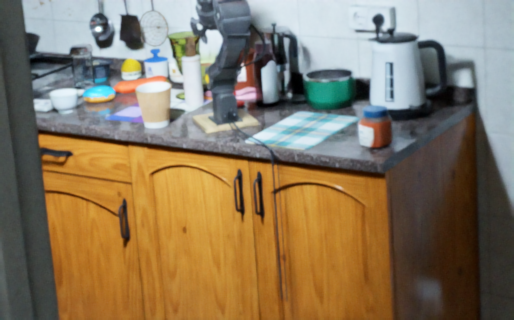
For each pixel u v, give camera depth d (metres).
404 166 3.291
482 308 3.816
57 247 3.938
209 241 3.591
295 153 3.321
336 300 3.396
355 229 3.305
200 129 3.586
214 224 3.565
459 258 3.646
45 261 1.144
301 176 3.354
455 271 3.629
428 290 3.481
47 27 4.513
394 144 3.315
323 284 3.407
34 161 1.121
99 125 3.706
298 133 3.468
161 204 3.656
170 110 3.656
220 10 3.332
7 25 1.079
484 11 3.573
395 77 3.504
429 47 3.524
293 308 3.484
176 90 4.021
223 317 3.633
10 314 1.093
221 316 3.636
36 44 4.231
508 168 3.653
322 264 3.392
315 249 3.393
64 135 3.802
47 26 4.512
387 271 3.278
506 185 3.670
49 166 3.869
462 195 3.628
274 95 3.745
